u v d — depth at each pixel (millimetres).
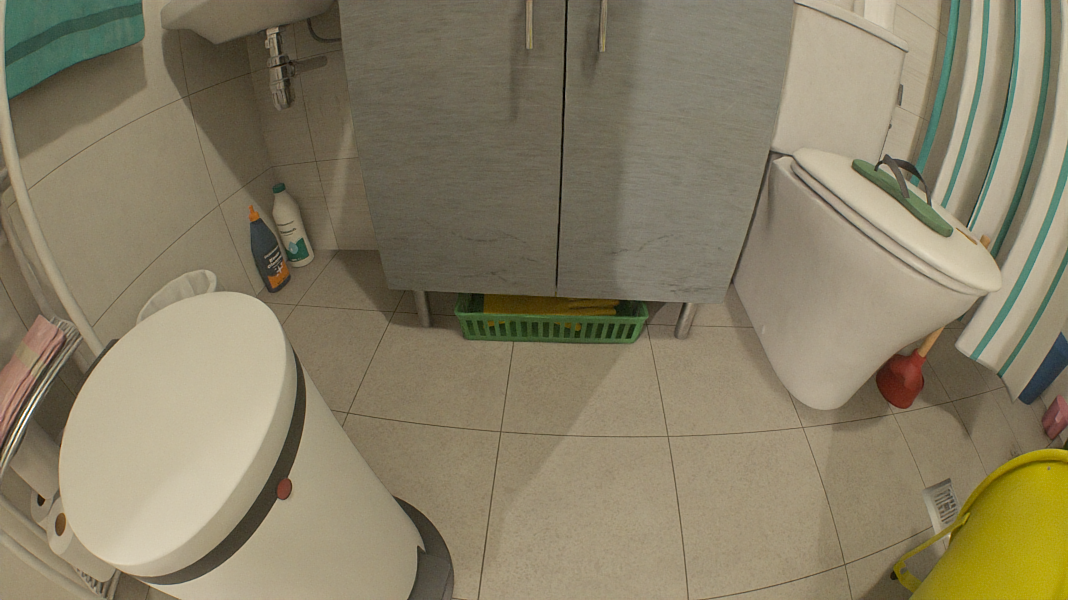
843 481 525
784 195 630
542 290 726
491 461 613
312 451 228
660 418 679
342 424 652
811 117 631
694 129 520
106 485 114
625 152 554
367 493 314
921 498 444
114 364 189
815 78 577
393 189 613
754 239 866
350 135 907
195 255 697
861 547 413
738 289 964
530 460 616
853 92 573
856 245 444
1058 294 243
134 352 202
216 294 271
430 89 509
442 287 737
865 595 341
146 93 451
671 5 411
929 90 630
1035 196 257
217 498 140
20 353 180
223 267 803
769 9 388
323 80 809
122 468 127
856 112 599
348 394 709
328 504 235
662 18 425
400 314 902
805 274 611
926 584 192
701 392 723
